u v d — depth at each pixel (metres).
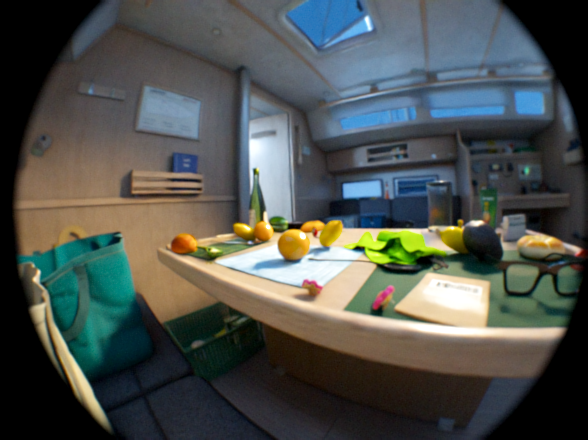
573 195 0.743
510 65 0.815
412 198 2.047
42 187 0.401
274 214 2.033
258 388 0.687
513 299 0.136
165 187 0.947
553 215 1.022
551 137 0.943
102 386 0.205
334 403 0.591
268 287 0.287
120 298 0.314
